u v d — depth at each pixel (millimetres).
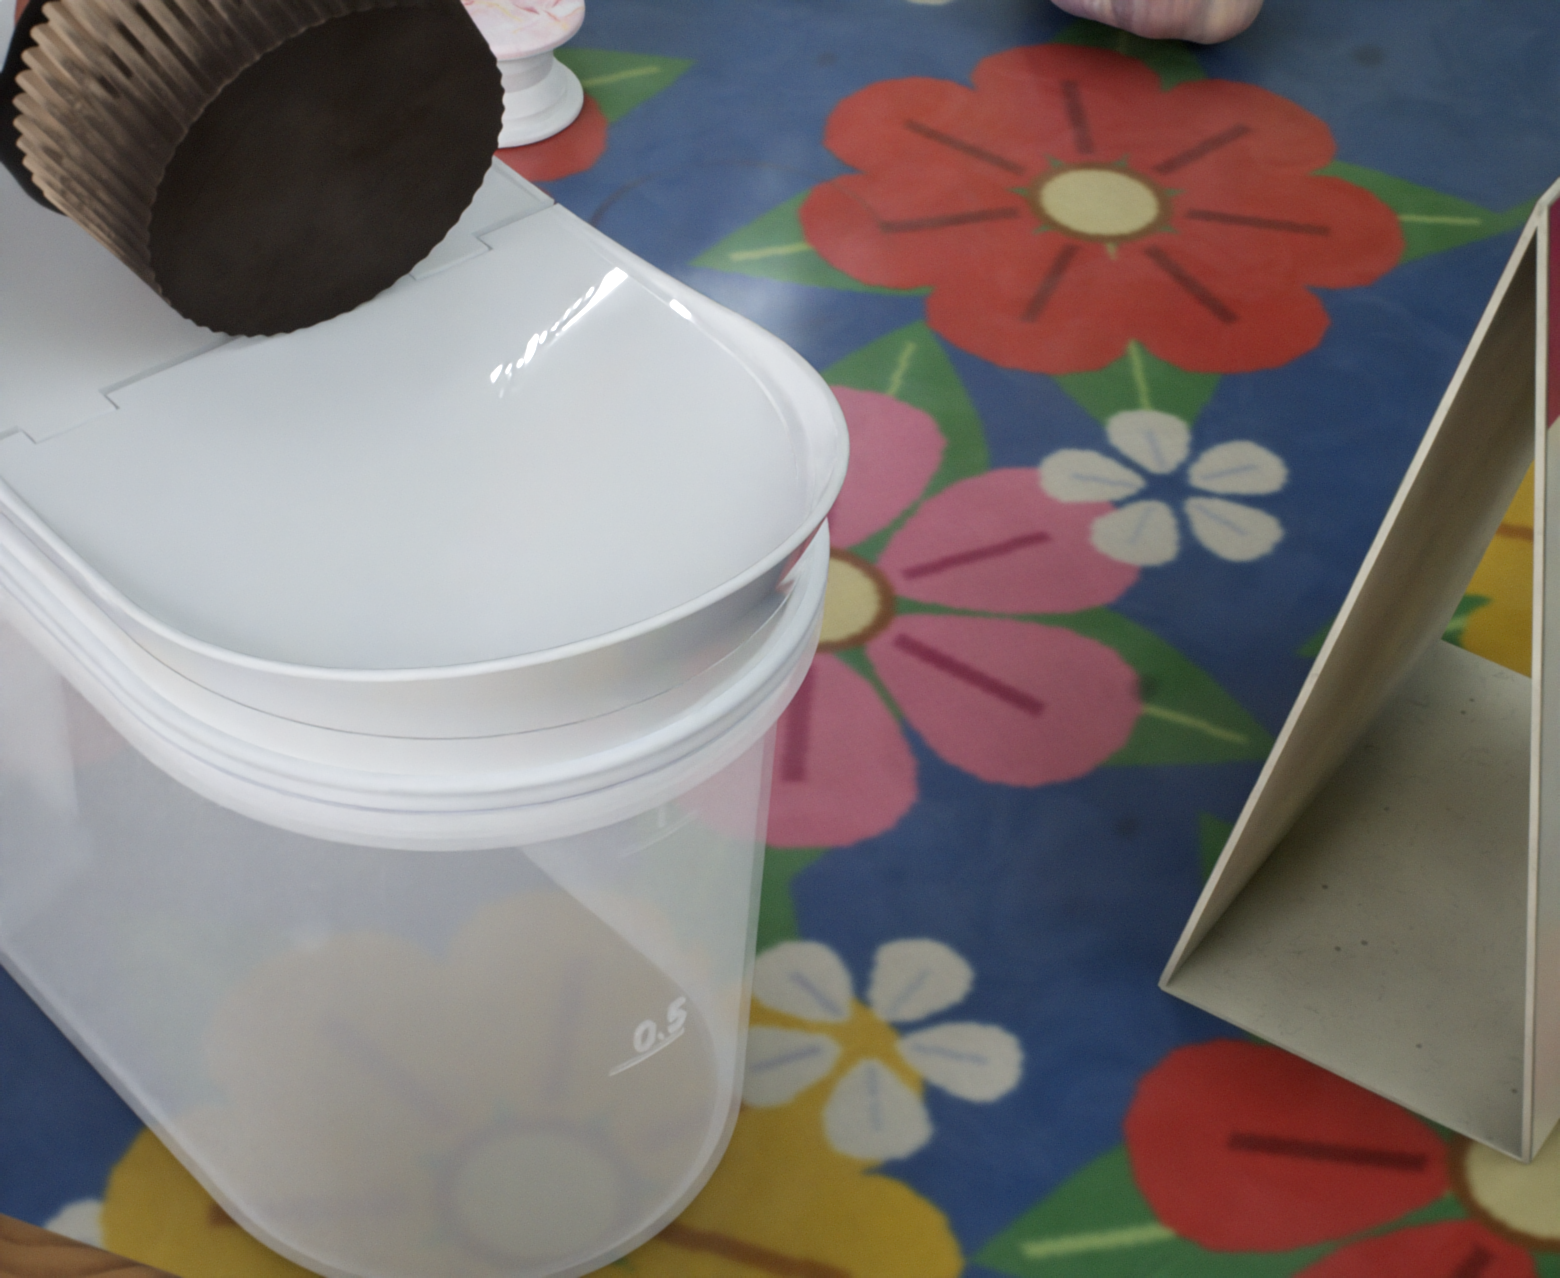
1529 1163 511
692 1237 493
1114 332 673
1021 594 609
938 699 587
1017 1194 503
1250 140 731
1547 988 496
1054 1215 500
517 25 704
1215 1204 503
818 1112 513
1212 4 737
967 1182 504
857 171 713
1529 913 484
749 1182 502
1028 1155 508
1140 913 549
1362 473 642
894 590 608
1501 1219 503
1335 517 631
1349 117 740
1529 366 495
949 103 735
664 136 719
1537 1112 507
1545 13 781
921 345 666
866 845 558
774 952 538
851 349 664
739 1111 512
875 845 558
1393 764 578
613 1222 495
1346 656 498
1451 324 682
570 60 741
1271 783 506
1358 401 660
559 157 711
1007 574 613
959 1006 531
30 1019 519
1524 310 455
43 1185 494
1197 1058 525
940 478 634
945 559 616
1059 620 604
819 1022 527
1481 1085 523
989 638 600
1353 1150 512
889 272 685
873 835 560
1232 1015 532
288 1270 484
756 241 691
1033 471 637
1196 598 611
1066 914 548
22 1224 380
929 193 708
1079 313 677
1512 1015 534
